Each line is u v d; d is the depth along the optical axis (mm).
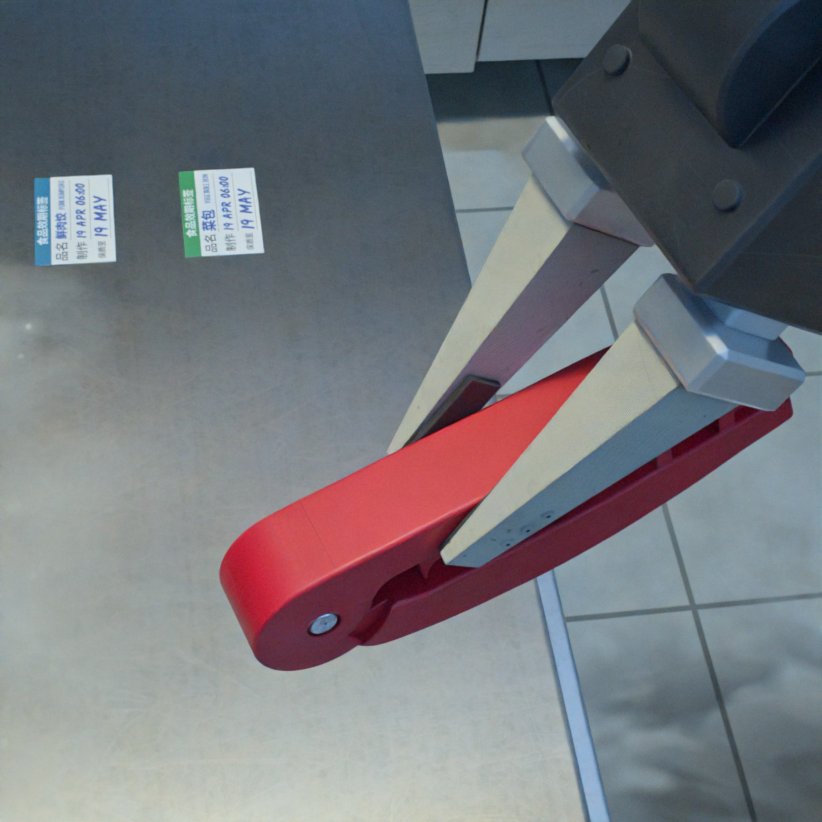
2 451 678
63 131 797
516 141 2022
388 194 790
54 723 605
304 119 818
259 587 345
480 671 634
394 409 710
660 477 374
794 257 286
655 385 304
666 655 1590
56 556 649
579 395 320
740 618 1624
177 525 663
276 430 697
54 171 780
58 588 641
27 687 613
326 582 340
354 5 876
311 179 792
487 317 345
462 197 1953
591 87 309
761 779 1517
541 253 333
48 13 850
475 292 349
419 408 360
